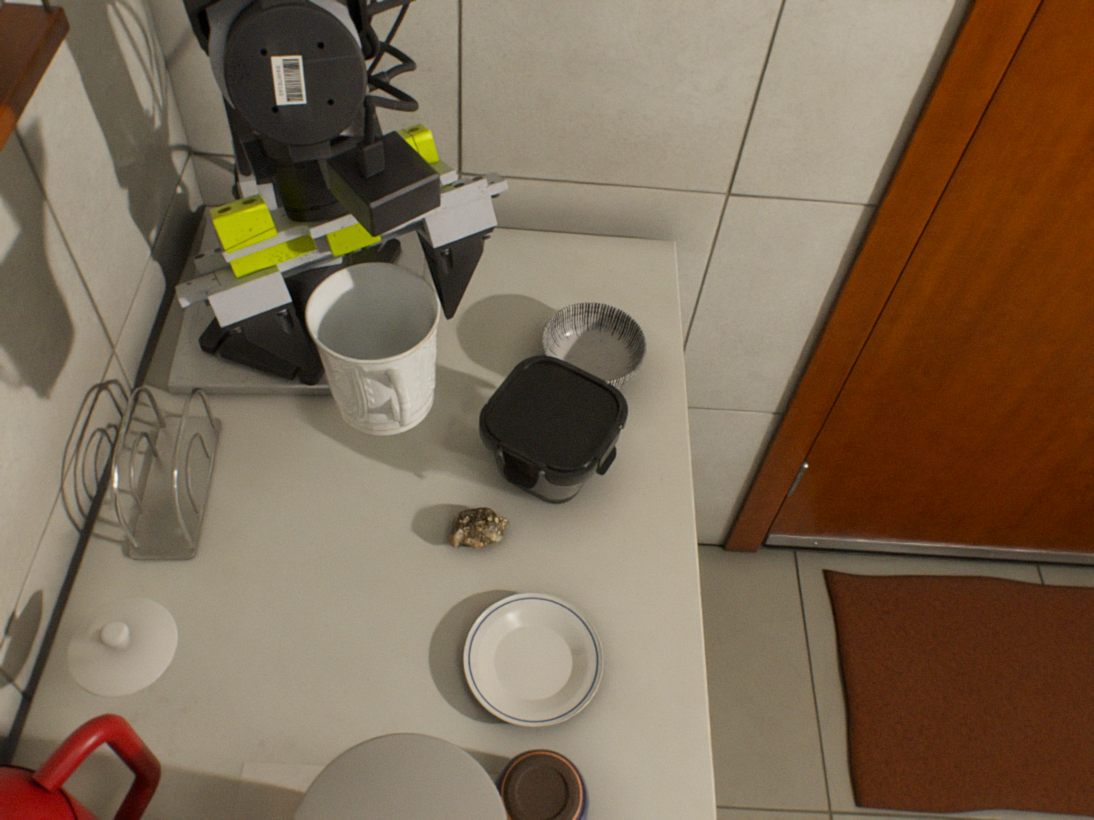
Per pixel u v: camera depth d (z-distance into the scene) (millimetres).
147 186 957
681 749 780
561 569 867
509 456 843
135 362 957
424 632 822
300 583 840
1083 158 1048
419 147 580
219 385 942
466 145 1055
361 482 905
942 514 1648
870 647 1648
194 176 1093
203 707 771
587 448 849
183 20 944
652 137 1040
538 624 829
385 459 922
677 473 938
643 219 1134
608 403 880
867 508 1639
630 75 980
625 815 747
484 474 921
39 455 772
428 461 924
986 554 1749
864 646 1649
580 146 1052
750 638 1650
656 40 948
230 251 534
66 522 828
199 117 1035
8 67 488
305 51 429
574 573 866
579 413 871
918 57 955
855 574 1730
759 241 1157
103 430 892
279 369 945
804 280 1207
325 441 929
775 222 1132
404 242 1075
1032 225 1126
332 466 913
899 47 947
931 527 1684
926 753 1549
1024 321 1258
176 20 944
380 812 544
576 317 1011
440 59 971
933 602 1709
